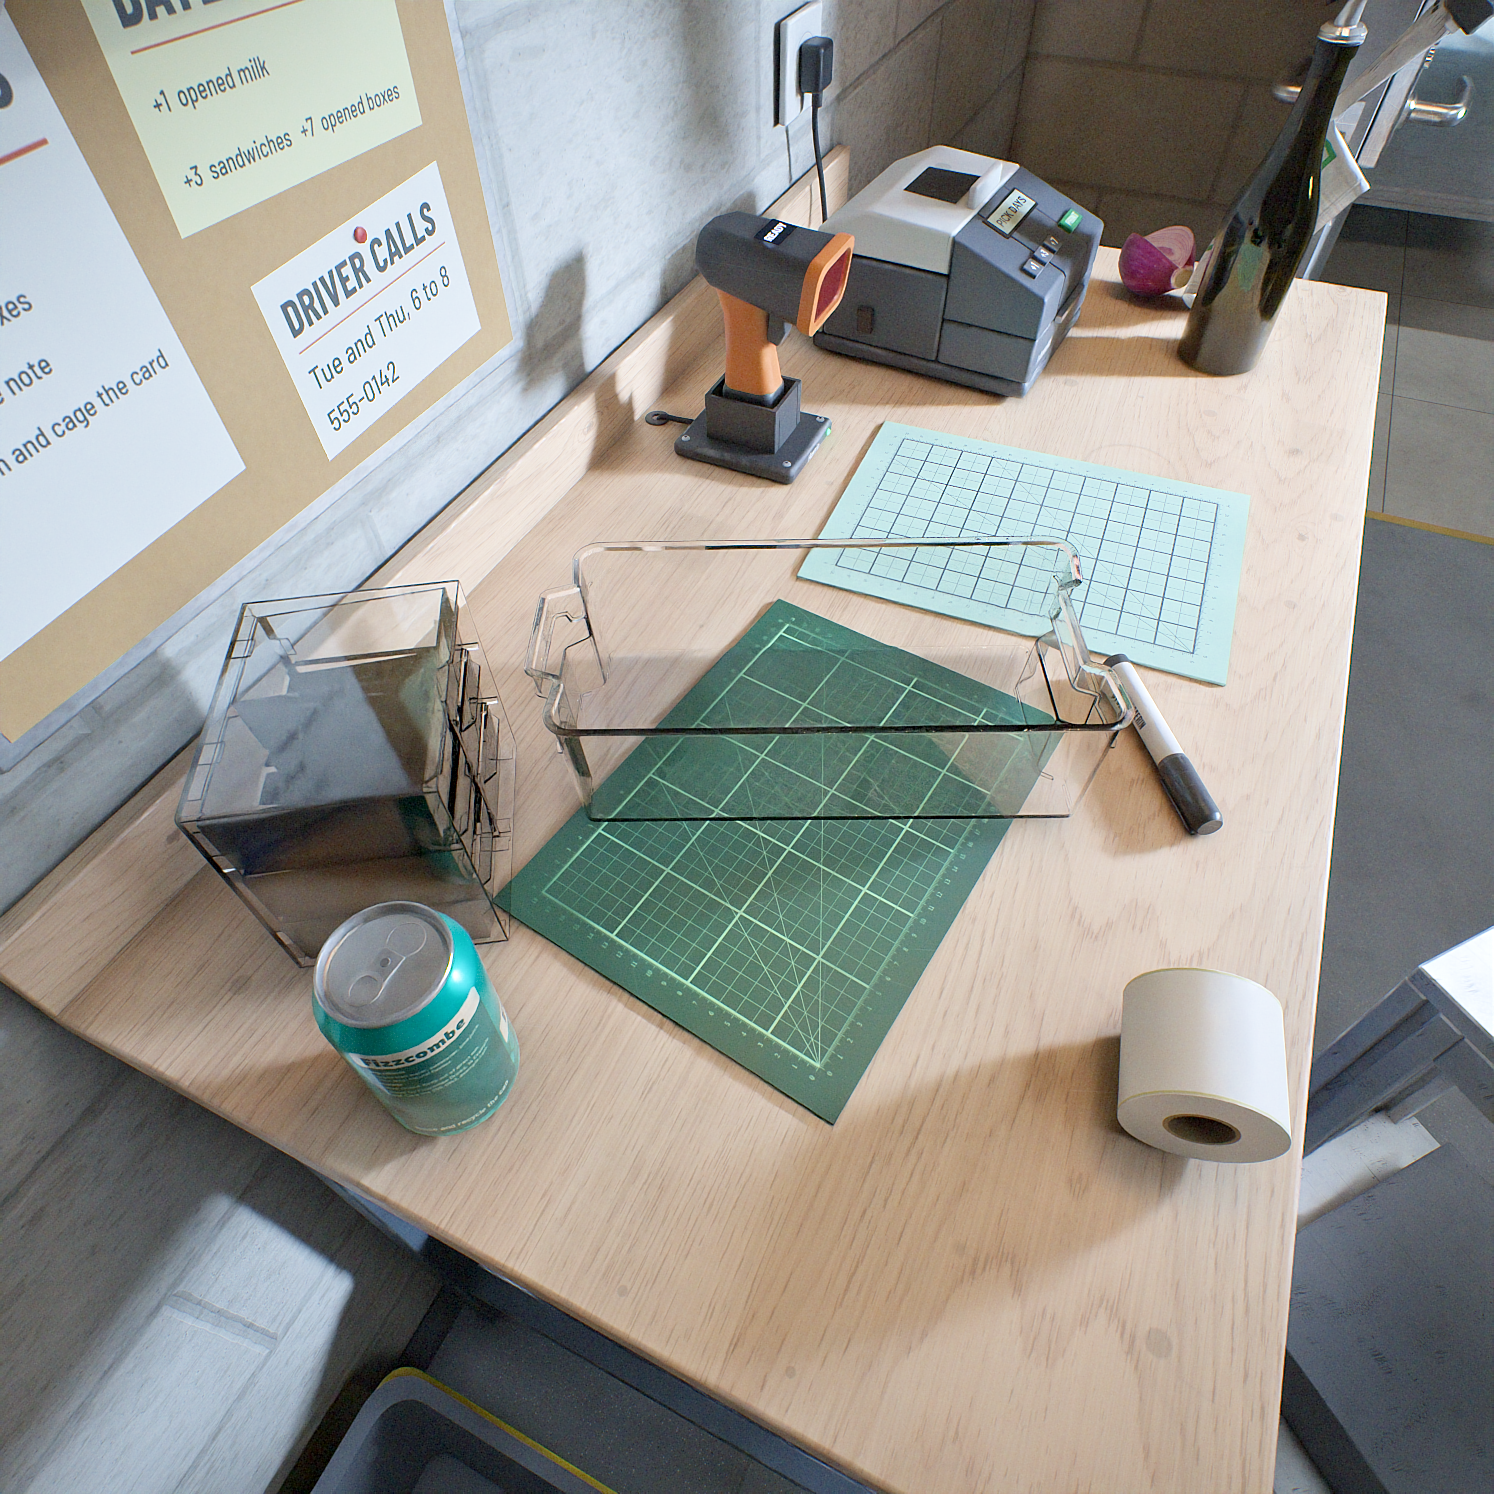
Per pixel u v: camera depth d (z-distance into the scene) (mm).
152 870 524
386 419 577
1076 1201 435
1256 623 674
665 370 870
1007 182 857
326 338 517
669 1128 458
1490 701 1821
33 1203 550
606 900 536
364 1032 370
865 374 896
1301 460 798
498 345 649
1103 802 577
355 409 552
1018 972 507
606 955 514
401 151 524
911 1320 407
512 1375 1156
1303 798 577
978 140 1675
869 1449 379
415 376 587
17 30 352
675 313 854
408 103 518
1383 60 775
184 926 533
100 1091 567
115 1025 496
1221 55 1682
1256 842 558
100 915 503
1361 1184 1140
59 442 409
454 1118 433
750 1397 390
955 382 875
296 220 479
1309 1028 486
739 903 534
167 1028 495
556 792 588
